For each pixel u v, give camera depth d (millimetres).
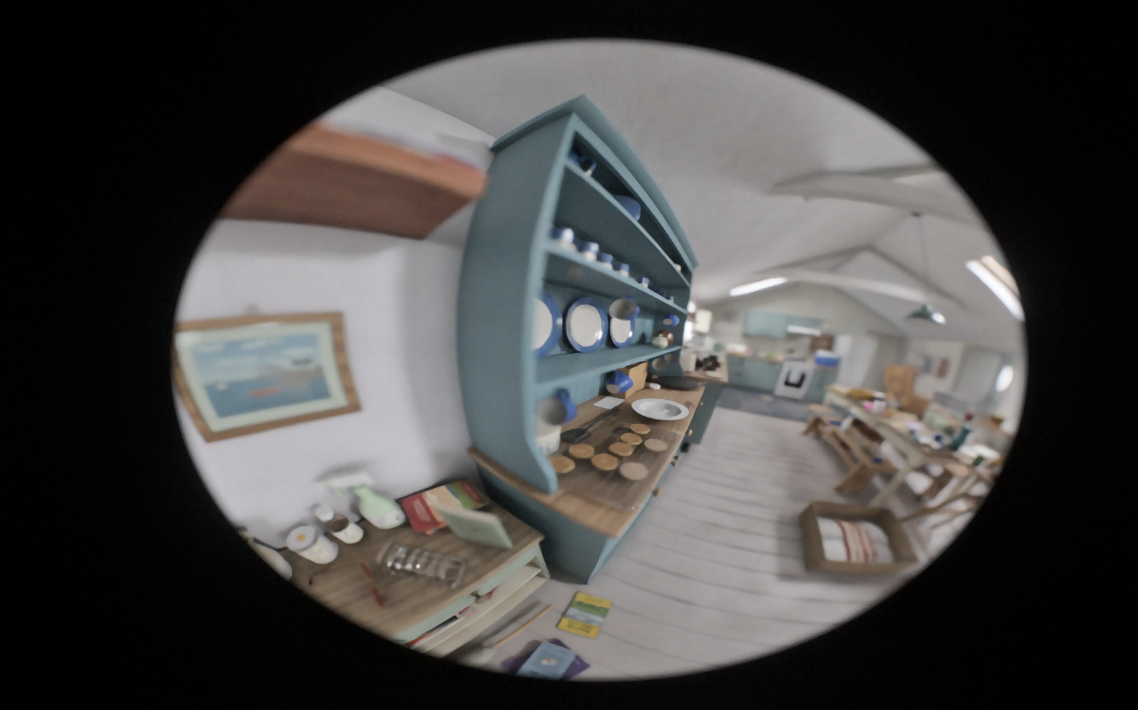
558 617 282
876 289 1364
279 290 129
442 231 323
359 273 232
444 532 279
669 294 1413
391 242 254
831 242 1270
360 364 275
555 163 219
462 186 159
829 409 1736
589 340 823
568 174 274
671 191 648
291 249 120
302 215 97
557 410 499
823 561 353
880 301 2052
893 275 1362
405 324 335
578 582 480
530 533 331
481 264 339
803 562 411
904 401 951
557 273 467
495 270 318
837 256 1575
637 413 853
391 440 333
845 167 321
